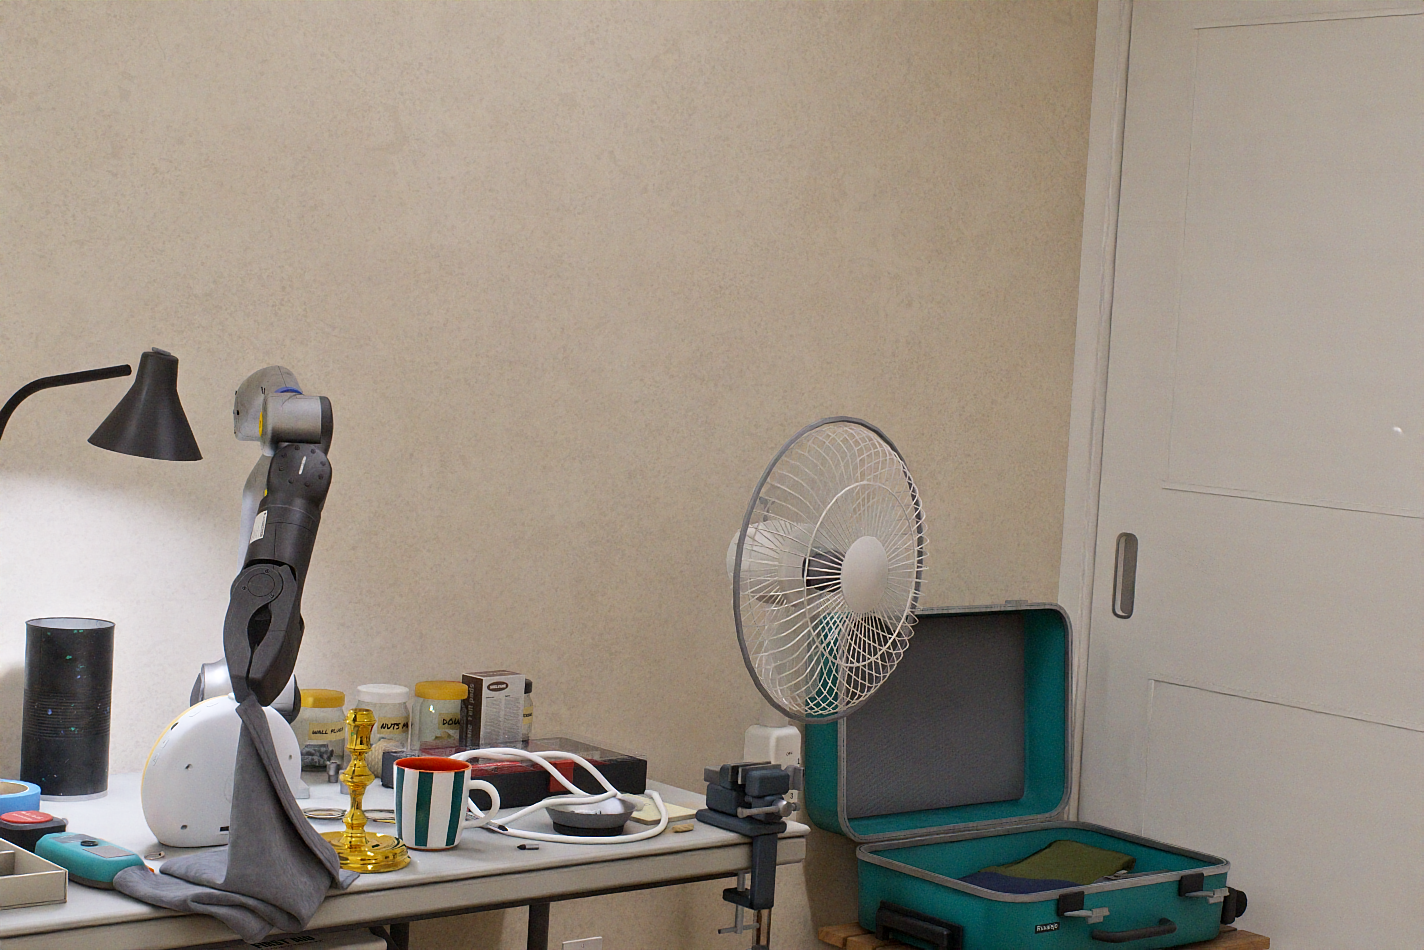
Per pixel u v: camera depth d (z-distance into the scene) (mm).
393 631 3243
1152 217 3972
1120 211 4023
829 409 3718
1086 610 4067
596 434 3434
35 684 2792
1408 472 3603
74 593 2943
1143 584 3985
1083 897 3449
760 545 3129
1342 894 3690
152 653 3017
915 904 3514
